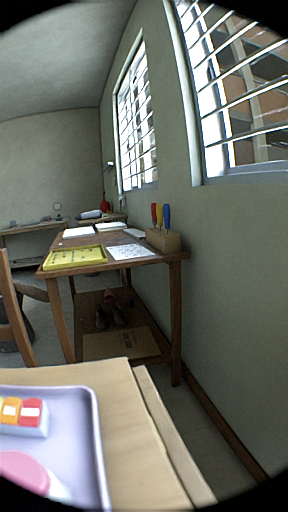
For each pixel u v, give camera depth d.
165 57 0.828
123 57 1.525
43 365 1.342
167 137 1.027
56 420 0.204
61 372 0.297
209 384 0.906
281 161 0.571
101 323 1.440
